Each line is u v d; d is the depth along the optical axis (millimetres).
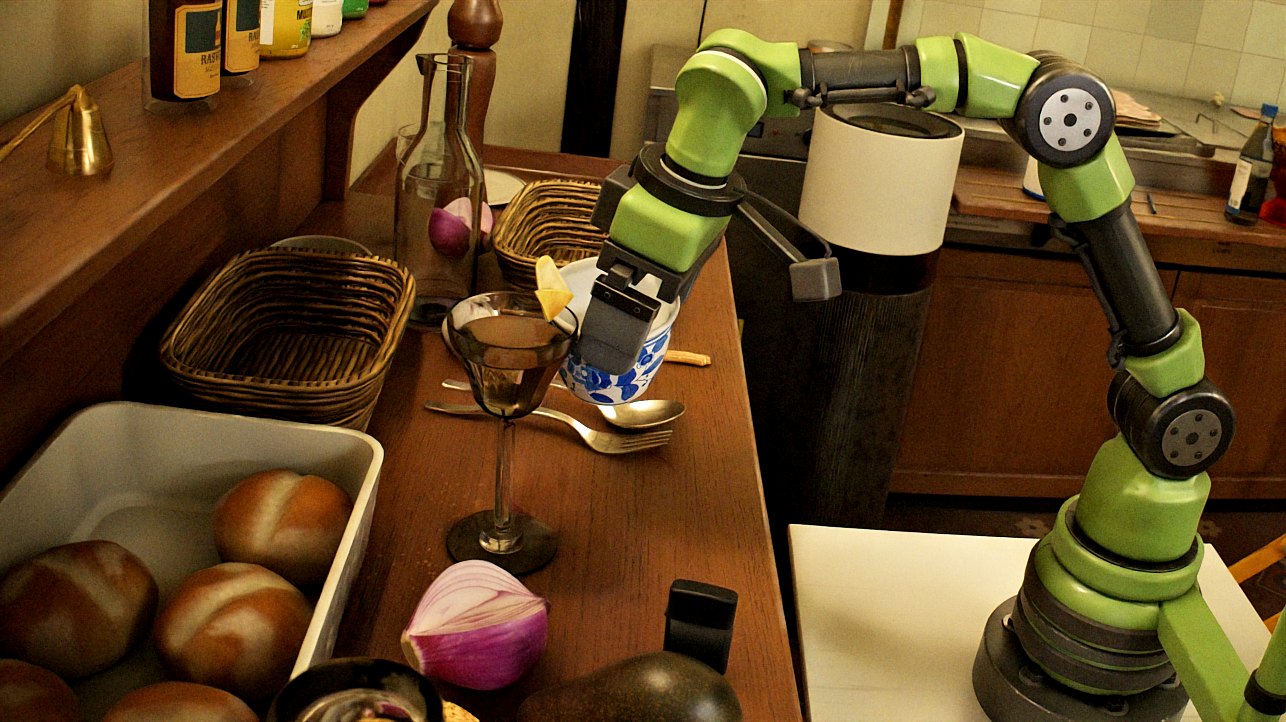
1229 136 2400
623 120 2642
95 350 617
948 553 1015
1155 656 755
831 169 1676
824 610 902
